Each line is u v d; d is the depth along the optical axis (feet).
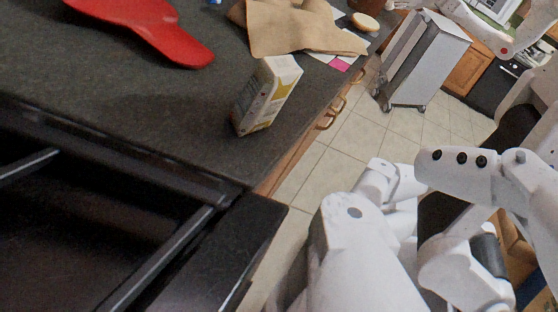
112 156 0.545
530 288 3.362
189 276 0.521
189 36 1.052
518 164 0.189
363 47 1.893
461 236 1.882
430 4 3.054
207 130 0.806
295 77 0.878
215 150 0.771
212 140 0.790
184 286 0.507
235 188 0.697
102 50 0.828
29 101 0.626
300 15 1.525
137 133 0.695
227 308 0.524
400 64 5.120
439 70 5.825
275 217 0.693
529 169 0.182
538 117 1.945
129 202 0.594
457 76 7.853
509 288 2.235
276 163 0.862
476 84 7.951
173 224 0.605
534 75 2.058
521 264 3.299
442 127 6.245
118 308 0.404
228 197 0.670
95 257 0.504
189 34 1.058
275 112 0.900
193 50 1.017
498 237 3.458
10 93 0.619
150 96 0.794
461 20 2.854
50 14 0.829
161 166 0.645
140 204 0.601
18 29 0.741
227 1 1.464
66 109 0.652
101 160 0.531
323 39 1.554
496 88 8.051
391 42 5.844
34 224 0.496
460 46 5.819
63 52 0.758
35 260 0.465
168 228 0.594
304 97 1.172
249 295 2.121
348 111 4.759
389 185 0.272
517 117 1.970
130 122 0.707
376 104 5.464
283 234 2.604
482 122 7.899
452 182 0.198
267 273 2.294
